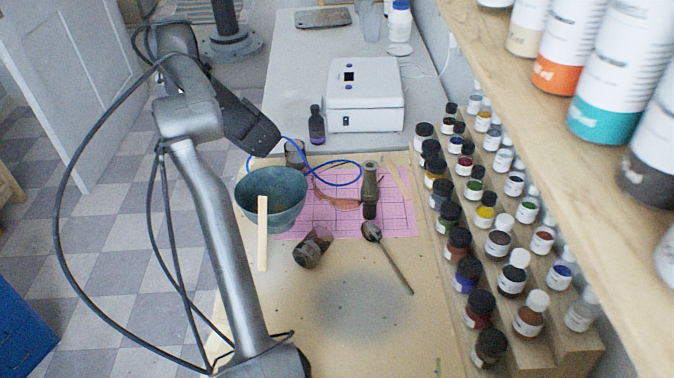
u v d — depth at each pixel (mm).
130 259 2054
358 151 1147
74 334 1781
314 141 1146
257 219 866
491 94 523
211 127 533
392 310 788
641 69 375
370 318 779
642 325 293
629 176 371
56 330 1799
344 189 1023
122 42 2766
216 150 2640
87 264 2044
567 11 446
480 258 752
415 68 1435
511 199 787
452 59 1293
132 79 2883
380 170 1066
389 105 1122
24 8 1940
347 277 845
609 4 376
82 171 2330
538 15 529
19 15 1910
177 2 4518
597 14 434
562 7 449
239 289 555
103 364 1681
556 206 383
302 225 946
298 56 1539
